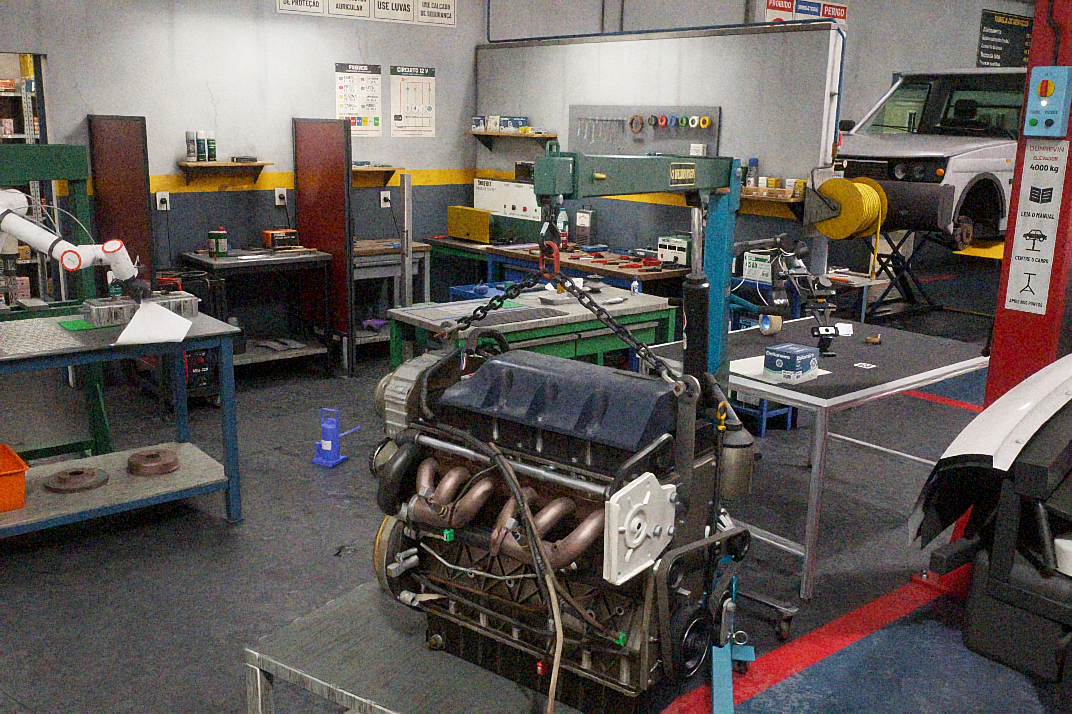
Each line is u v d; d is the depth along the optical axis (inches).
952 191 286.82
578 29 338.80
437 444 83.85
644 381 76.73
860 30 438.18
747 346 176.72
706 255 130.82
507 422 81.65
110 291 175.53
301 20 276.62
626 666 77.78
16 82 350.07
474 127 309.30
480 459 81.11
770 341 181.17
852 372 160.03
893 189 289.39
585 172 83.68
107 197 243.89
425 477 84.16
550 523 75.60
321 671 88.10
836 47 220.30
